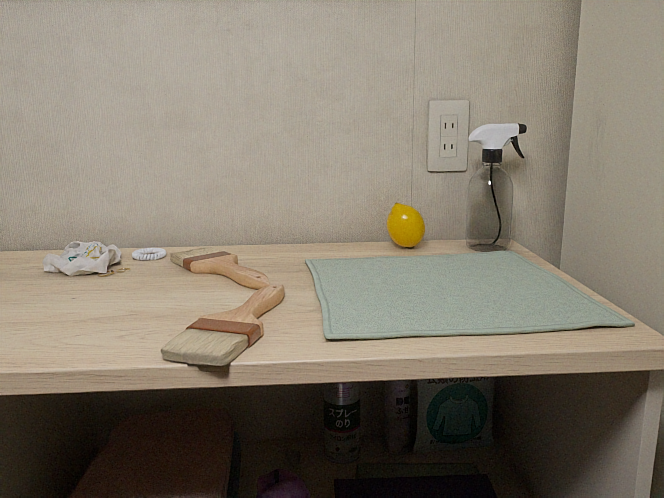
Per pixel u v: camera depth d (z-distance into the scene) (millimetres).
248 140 1025
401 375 598
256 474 1029
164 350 587
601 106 926
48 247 1046
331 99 1018
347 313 701
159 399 1103
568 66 1029
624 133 864
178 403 1107
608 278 918
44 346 629
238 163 1033
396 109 1028
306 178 1046
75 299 776
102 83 989
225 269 861
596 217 950
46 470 908
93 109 998
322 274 856
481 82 1026
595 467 759
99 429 1109
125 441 913
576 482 812
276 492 804
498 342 625
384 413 1079
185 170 1030
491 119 1042
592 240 965
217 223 1055
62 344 633
